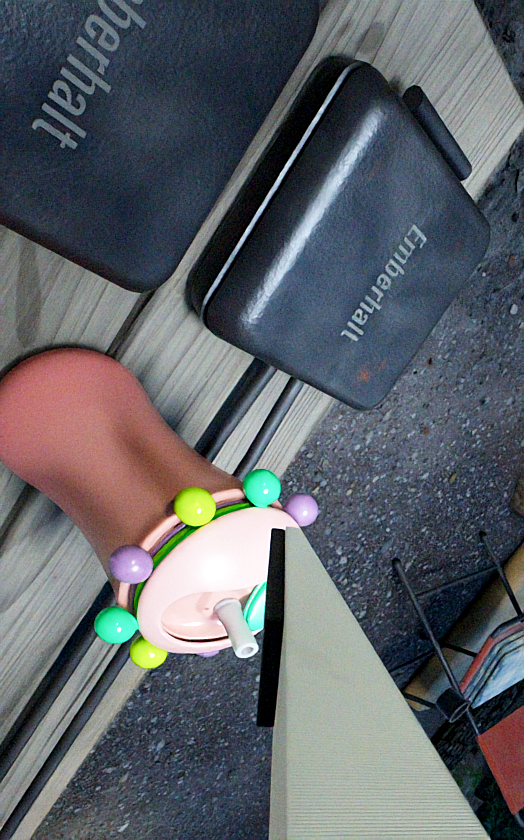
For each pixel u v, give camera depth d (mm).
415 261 405
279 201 338
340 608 82
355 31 338
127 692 563
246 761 2751
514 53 1396
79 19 225
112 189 265
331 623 78
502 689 2714
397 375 462
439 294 439
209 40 255
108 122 249
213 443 432
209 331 393
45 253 306
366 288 391
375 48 351
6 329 316
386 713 62
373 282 392
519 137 1548
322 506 1962
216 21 253
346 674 67
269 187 339
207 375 412
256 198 342
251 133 289
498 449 2502
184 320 377
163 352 381
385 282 399
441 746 4536
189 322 380
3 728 488
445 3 362
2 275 300
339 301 383
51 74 229
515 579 3295
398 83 373
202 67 259
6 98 225
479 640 3406
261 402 457
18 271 304
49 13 219
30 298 314
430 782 53
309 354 393
